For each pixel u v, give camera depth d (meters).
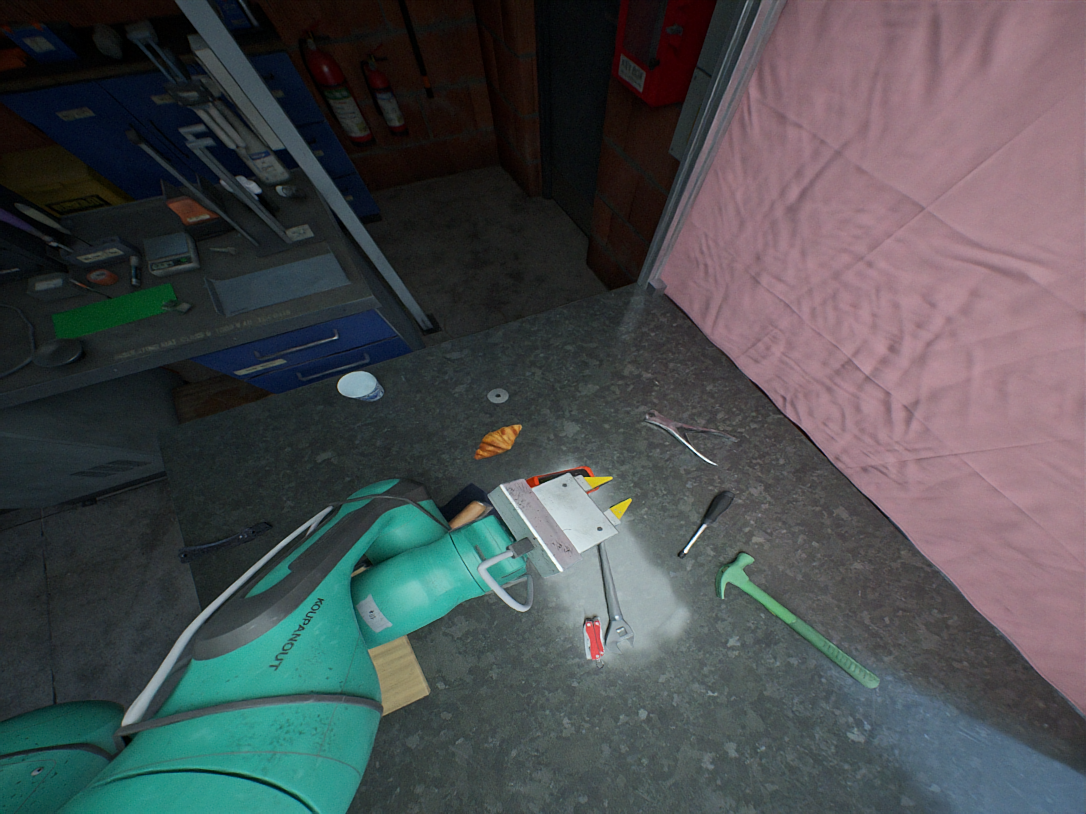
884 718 0.538
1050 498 0.425
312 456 0.682
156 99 1.339
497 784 0.501
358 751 0.162
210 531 0.626
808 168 0.448
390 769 0.505
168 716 0.141
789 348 0.628
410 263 2.056
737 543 0.632
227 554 0.612
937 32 0.306
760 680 0.554
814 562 0.622
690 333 0.808
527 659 0.560
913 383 0.486
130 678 1.271
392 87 1.805
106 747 0.261
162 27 1.324
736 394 0.749
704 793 0.501
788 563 0.621
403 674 0.540
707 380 0.761
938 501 0.551
